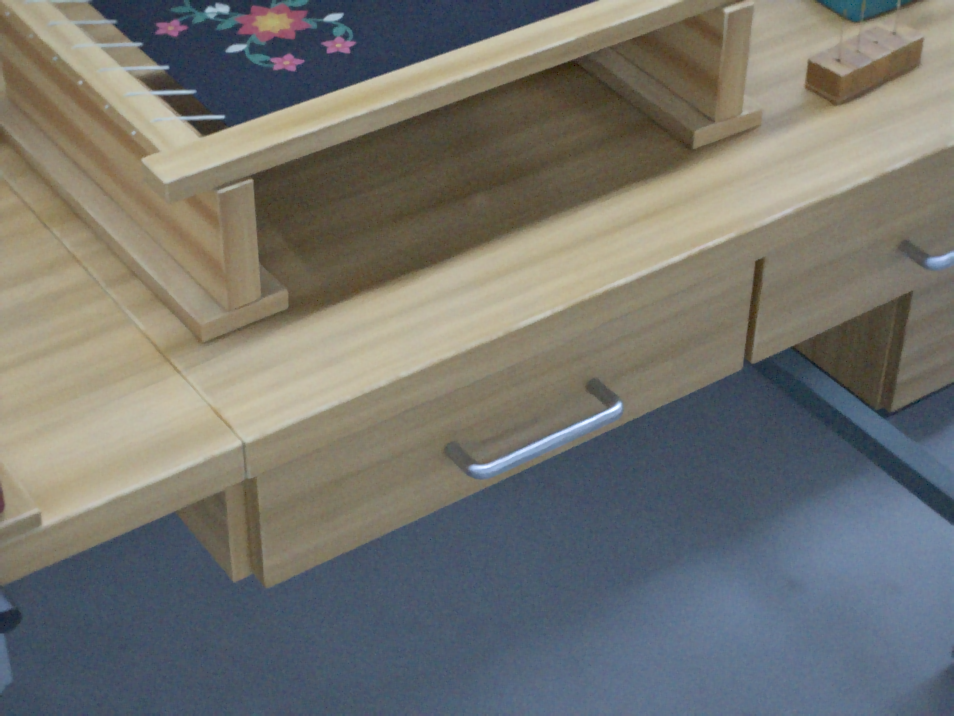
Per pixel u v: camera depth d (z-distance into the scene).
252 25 1.235
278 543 1.174
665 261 1.231
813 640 2.002
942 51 1.438
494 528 2.126
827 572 2.078
